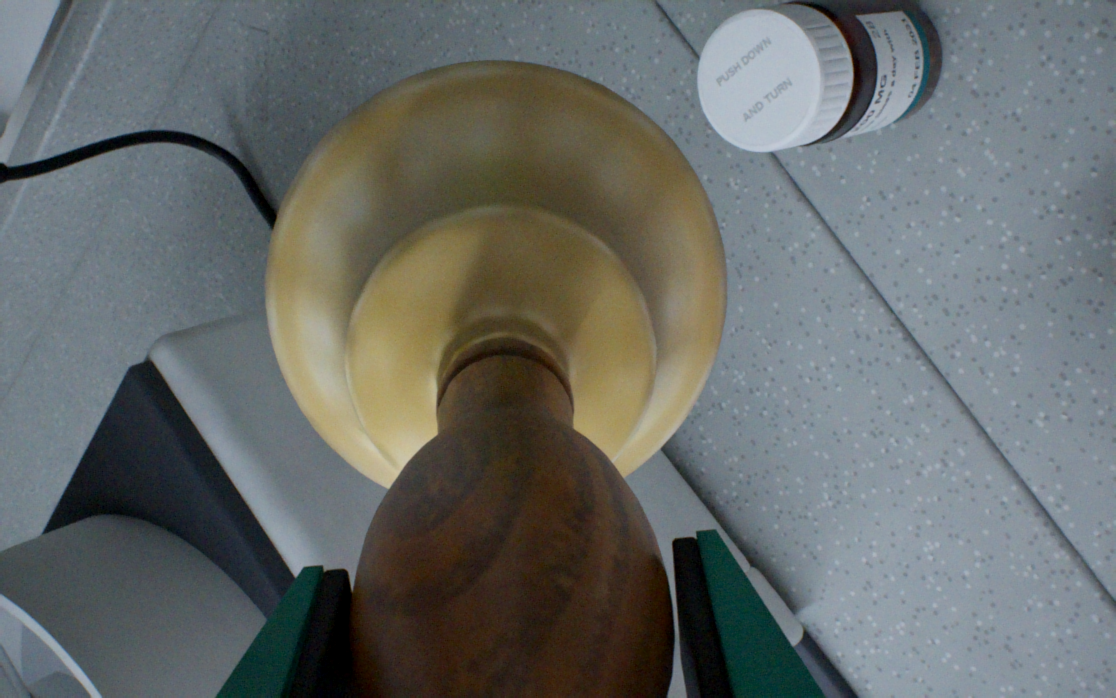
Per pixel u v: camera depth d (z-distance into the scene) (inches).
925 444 16.28
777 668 3.24
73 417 30.00
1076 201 14.39
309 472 14.72
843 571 17.51
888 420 16.54
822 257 16.59
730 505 18.46
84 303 28.49
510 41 19.04
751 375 17.71
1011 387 15.39
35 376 30.70
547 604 3.24
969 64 14.80
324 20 21.47
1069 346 14.83
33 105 23.48
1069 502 15.27
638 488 17.58
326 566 14.05
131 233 26.64
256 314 15.85
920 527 16.61
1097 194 14.23
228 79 23.44
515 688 2.97
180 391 14.71
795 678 3.19
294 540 14.12
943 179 15.32
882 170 15.79
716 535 3.92
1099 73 13.93
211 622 13.73
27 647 17.45
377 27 20.72
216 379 14.85
